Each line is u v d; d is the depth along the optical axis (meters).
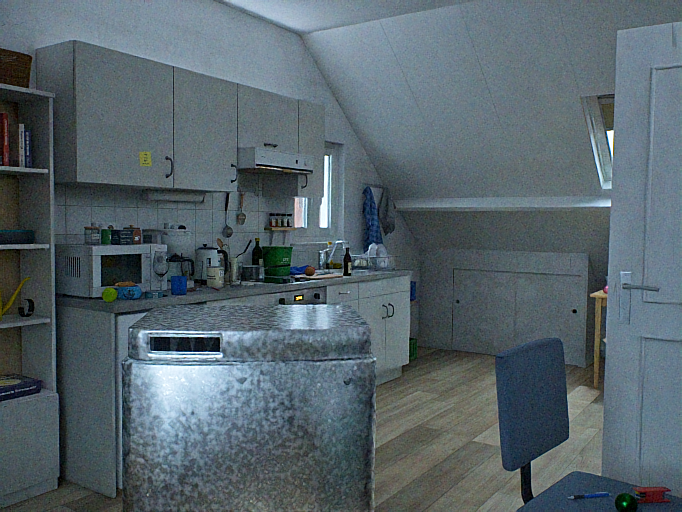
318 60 5.031
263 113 4.092
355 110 5.341
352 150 5.559
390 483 3.178
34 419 2.938
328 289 4.335
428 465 3.420
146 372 1.820
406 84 4.895
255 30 4.481
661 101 2.420
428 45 4.518
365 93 5.136
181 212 3.984
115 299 3.101
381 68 4.856
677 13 3.681
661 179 2.431
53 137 3.116
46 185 2.992
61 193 3.312
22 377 3.043
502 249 6.168
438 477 3.260
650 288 2.412
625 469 2.542
